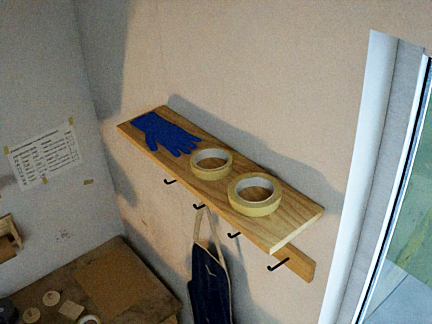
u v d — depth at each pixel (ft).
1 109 4.793
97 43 4.678
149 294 6.030
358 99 2.175
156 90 3.989
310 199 2.837
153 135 3.515
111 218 6.773
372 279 3.274
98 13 4.323
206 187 2.994
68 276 6.333
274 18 2.404
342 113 2.309
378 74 2.168
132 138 3.541
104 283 6.207
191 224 4.678
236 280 4.372
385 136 2.505
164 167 3.242
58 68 5.062
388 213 2.792
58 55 4.982
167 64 3.619
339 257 2.998
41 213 5.840
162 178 4.780
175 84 3.655
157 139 3.475
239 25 2.674
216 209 2.844
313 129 2.552
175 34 3.316
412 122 2.360
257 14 2.500
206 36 3.006
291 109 2.634
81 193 6.163
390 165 2.564
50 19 4.697
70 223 6.268
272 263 3.628
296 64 2.431
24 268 6.040
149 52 3.784
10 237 5.576
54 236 6.170
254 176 2.938
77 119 5.576
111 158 6.000
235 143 3.304
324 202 2.751
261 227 2.659
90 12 4.483
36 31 4.652
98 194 6.384
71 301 5.884
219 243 4.311
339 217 2.690
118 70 4.510
